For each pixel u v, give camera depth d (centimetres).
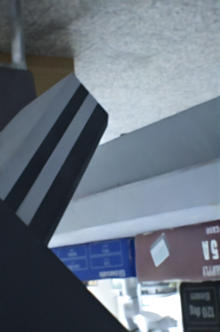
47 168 12.4
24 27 213.6
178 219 40.4
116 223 41.3
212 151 37.5
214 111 37.3
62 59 247.8
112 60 258.9
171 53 257.8
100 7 203.6
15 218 9.4
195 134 38.8
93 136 14.3
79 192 51.0
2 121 152.6
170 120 40.9
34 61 241.4
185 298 52.3
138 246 56.5
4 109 153.7
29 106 15.6
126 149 45.2
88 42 234.8
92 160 49.2
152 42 242.2
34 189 11.7
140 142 43.7
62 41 230.9
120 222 40.9
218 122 37.0
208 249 46.7
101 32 226.0
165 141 41.3
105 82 289.5
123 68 271.3
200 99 340.5
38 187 11.8
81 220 45.0
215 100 37.2
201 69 284.7
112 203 41.5
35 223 11.3
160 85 304.4
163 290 606.1
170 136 40.9
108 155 47.3
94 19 213.2
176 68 279.3
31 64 240.5
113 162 46.7
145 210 38.4
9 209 9.3
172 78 294.4
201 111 38.3
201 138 38.3
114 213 41.3
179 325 773.6
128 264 60.9
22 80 159.1
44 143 12.7
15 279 8.9
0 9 196.8
